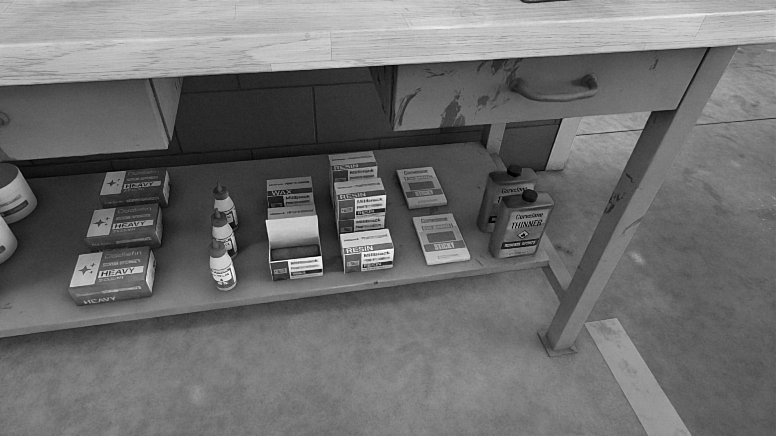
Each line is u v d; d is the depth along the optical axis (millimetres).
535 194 1129
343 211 1196
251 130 1488
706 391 1222
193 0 576
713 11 612
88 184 1380
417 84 659
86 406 1136
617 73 709
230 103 1415
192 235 1255
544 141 1743
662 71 722
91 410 1129
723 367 1272
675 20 604
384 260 1178
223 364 1224
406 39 554
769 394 1223
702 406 1193
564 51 604
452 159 1529
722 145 2006
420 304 1378
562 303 1206
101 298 1082
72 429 1098
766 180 1849
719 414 1180
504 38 576
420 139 1632
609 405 1185
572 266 1502
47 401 1141
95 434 1092
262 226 1287
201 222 1289
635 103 754
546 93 709
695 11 610
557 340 1250
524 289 1430
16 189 1235
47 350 1234
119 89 587
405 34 550
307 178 1329
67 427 1100
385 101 724
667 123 810
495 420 1148
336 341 1283
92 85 577
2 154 615
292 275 1156
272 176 1436
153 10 551
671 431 1145
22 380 1175
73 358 1221
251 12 557
